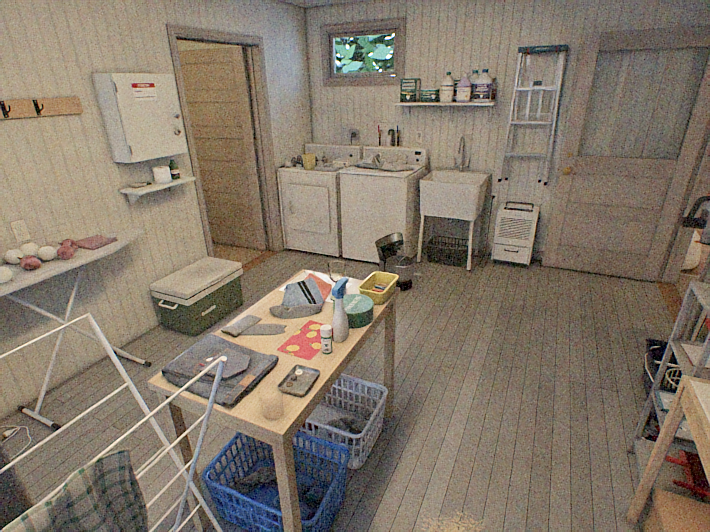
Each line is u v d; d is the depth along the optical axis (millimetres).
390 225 3921
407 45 3967
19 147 2184
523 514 1745
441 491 1853
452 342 2911
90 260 2250
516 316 3212
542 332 3000
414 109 4172
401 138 4339
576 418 2232
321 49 4335
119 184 2731
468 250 3917
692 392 1336
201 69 4023
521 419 2235
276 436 1166
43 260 2218
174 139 2841
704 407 1274
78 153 2462
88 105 2468
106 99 2472
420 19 3830
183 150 2926
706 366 1551
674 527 1462
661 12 3100
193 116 4289
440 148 4211
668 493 1582
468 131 4029
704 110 3084
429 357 2758
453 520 1728
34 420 2308
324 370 1404
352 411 2319
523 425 2196
